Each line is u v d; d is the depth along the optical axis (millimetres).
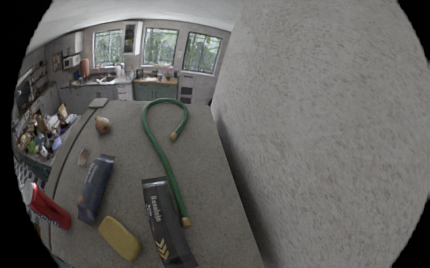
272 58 276
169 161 331
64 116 787
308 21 159
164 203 198
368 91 90
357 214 84
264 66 307
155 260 136
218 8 764
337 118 141
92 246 82
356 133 112
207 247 192
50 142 502
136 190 236
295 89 219
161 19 1825
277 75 264
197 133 453
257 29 325
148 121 422
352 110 117
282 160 246
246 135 386
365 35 68
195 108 577
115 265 83
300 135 208
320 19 133
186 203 259
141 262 120
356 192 98
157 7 841
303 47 187
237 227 243
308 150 190
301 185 194
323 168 158
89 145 251
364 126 100
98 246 92
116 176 236
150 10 962
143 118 403
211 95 3438
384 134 70
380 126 76
